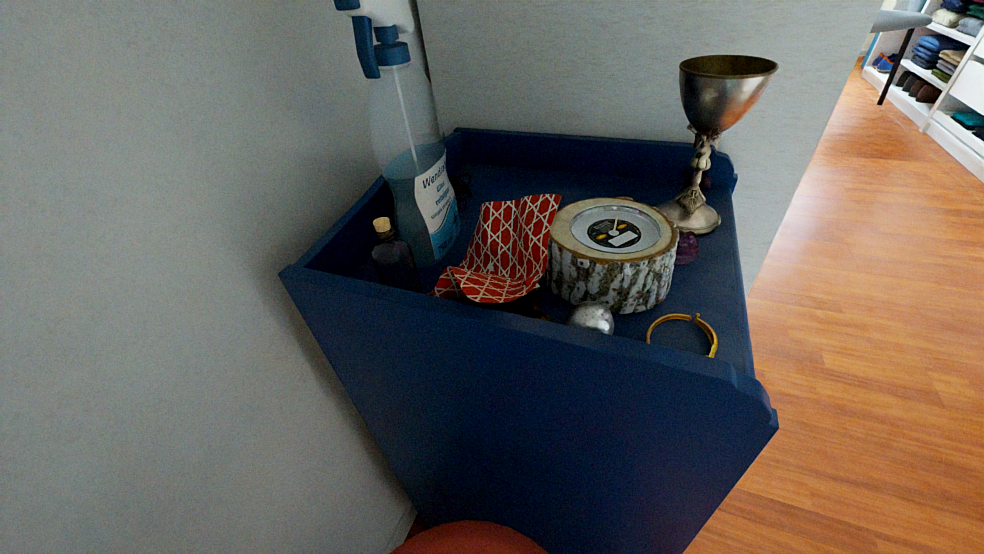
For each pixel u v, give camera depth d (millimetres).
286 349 489
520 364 337
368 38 318
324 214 508
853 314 1295
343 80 498
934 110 2235
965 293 1329
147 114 314
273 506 514
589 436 372
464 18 575
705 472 342
